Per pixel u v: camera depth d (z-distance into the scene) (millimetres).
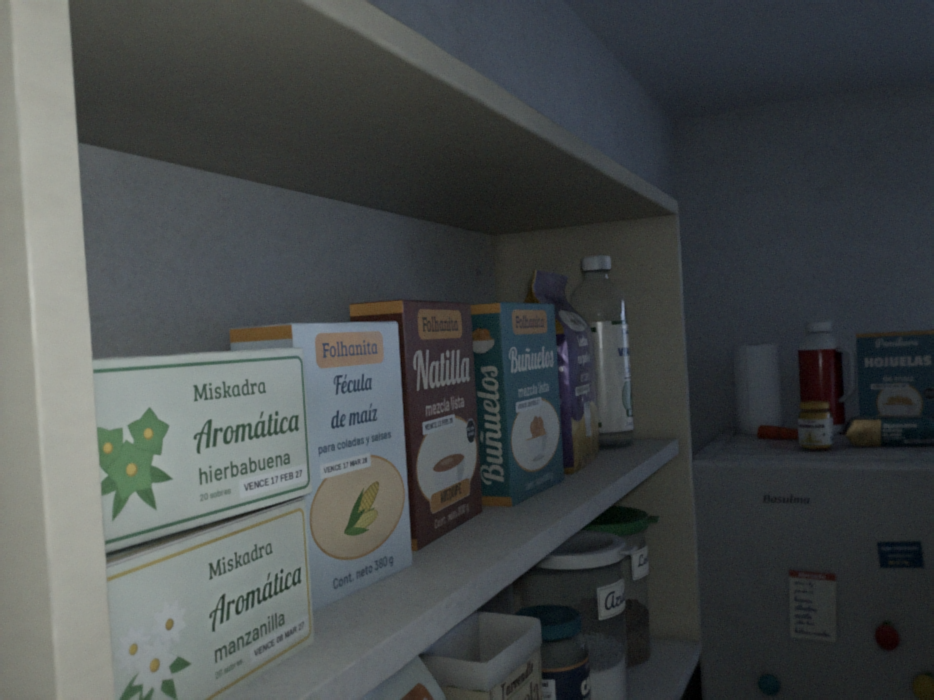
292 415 375
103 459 289
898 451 1695
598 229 1050
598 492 705
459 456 614
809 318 2231
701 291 2348
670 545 1027
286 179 669
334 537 446
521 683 658
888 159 2136
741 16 1598
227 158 586
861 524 1611
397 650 392
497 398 667
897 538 1585
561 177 730
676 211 1009
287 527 372
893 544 1587
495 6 1181
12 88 212
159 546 301
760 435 1991
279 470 366
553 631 730
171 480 314
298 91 443
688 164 2349
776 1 1533
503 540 558
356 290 802
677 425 1018
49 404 216
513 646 646
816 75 2014
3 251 216
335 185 706
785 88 2110
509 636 710
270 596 358
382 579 482
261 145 554
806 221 2224
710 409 2351
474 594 471
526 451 696
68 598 218
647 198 877
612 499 738
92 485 227
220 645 327
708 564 1738
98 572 227
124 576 285
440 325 594
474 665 613
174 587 306
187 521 320
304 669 354
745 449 1843
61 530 217
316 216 748
